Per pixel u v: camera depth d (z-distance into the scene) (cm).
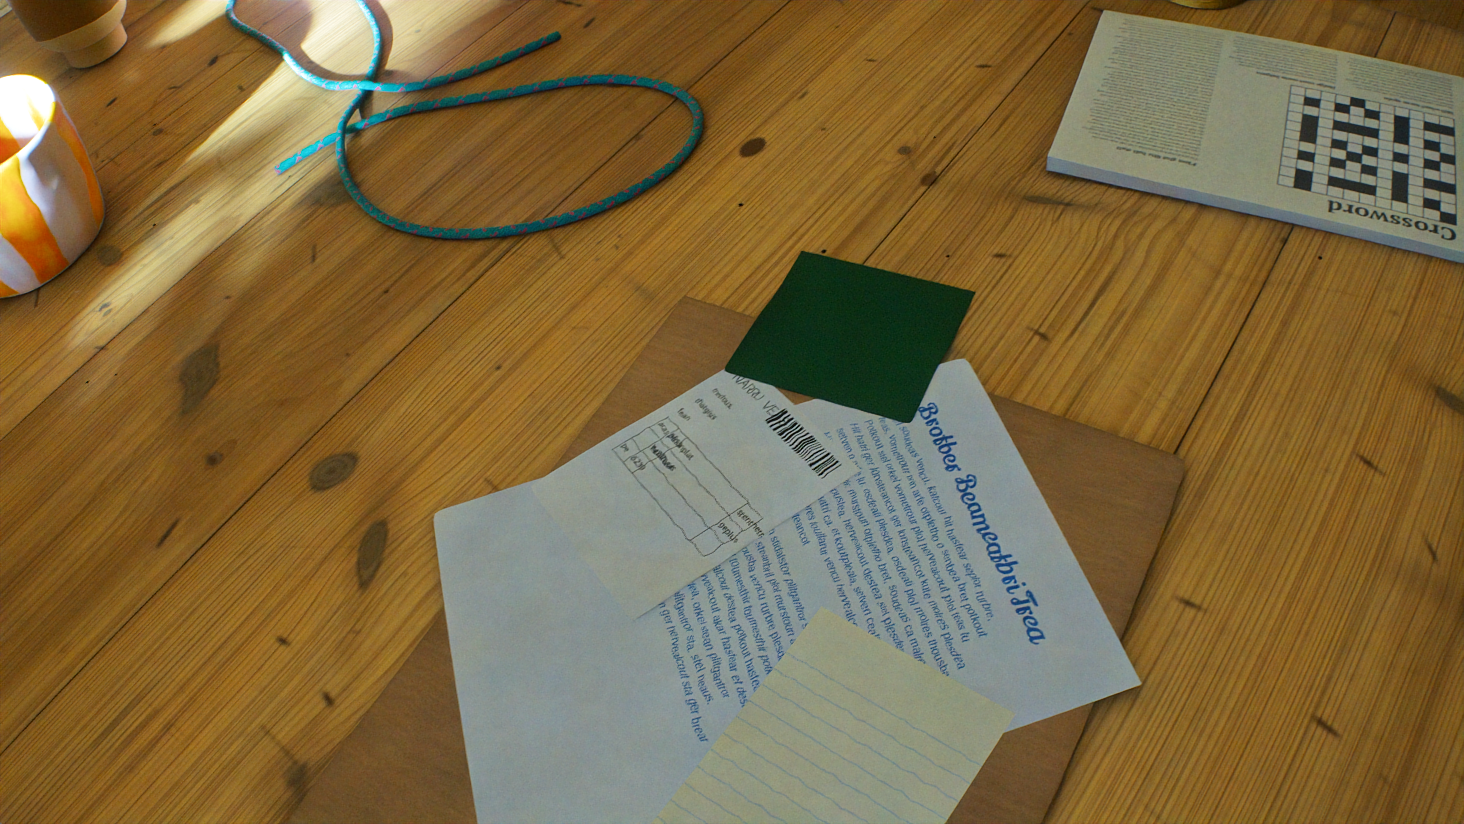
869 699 36.1
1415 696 33.6
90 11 67.2
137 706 39.8
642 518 41.6
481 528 42.4
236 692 39.7
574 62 61.6
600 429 44.6
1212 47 54.7
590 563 40.7
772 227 51.0
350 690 39.2
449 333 49.6
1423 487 38.3
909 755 34.7
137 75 69.0
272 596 42.1
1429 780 31.9
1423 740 32.7
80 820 37.0
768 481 41.9
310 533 43.8
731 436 43.4
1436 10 180.6
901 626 37.6
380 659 39.8
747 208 52.0
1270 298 44.8
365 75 64.1
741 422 43.8
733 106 57.1
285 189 58.2
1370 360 42.1
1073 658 36.0
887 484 41.2
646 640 38.6
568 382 46.8
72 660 41.4
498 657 38.9
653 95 58.6
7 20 78.9
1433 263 44.8
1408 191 46.8
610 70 60.6
